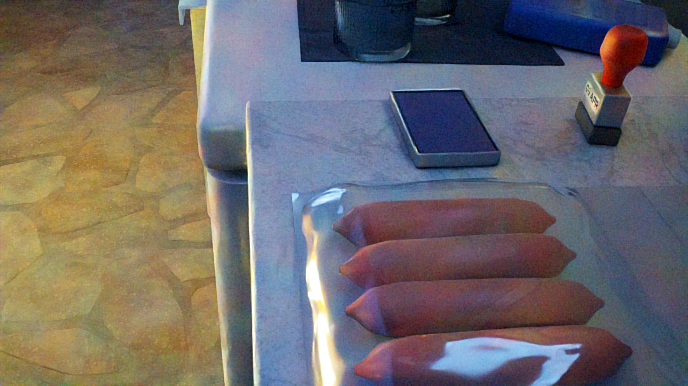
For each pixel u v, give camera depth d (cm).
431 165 43.2
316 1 73.4
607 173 44.2
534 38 67.5
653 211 41.1
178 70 239.3
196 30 135.5
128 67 238.9
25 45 248.1
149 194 180.5
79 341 138.8
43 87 223.9
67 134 201.5
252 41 64.5
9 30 257.7
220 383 132.5
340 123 47.3
